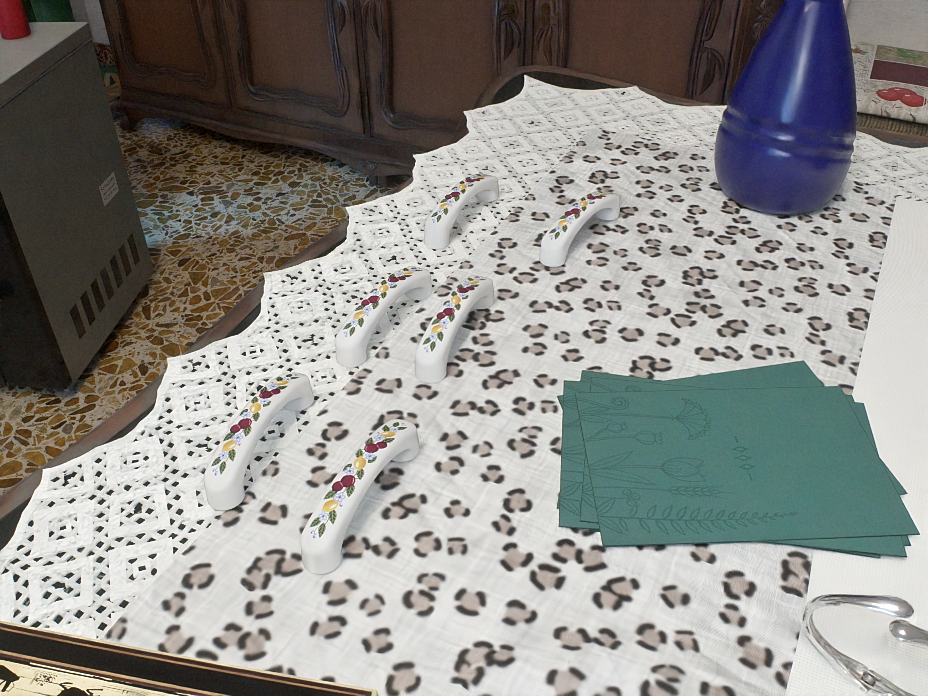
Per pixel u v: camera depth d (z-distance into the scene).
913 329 0.513
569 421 0.449
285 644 0.351
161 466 0.432
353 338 0.485
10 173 1.419
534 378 0.482
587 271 0.567
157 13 2.361
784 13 0.559
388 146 2.230
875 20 1.922
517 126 0.754
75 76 1.594
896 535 0.384
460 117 2.087
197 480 0.425
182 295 1.966
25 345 1.579
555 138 0.732
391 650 0.348
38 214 1.509
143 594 0.371
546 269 0.569
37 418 1.642
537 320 0.525
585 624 0.356
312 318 0.530
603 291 0.548
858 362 0.488
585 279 0.560
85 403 1.674
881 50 1.781
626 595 0.367
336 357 0.495
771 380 0.473
